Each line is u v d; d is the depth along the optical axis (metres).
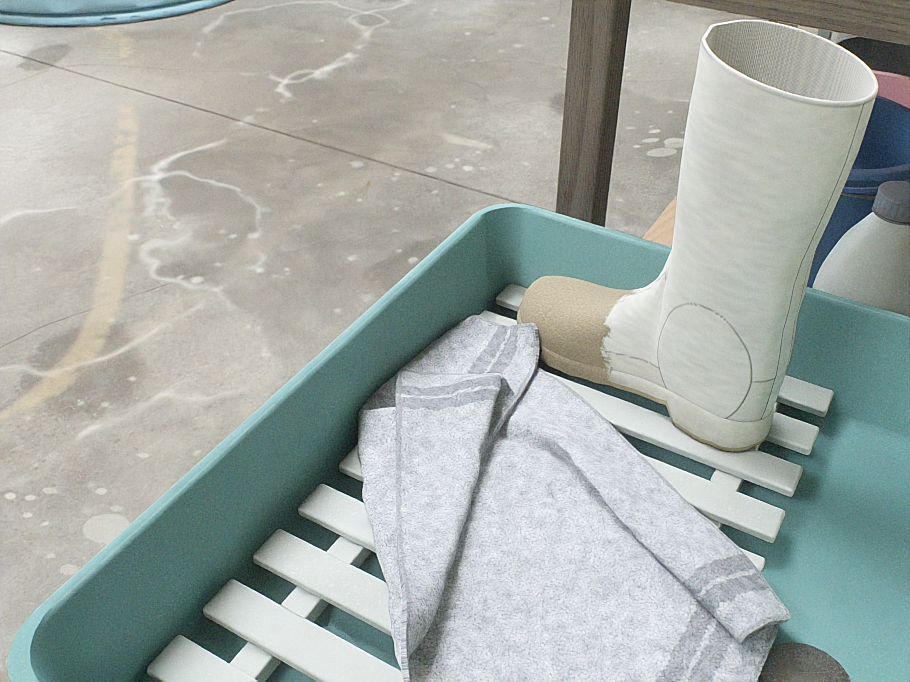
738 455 0.816
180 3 2.579
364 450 0.802
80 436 1.299
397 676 0.649
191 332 1.483
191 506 0.675
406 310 0.871
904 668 0.685
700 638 0.668
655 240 1.368
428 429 0.809
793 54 0.691
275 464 0.751
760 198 0.659
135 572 0.641
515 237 0.990
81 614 0.607
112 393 1.369
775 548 0.772
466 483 0.763
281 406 0.739
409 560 0.685
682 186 0.717
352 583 0.710
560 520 0.753
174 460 1.263
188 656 0.661
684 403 0.821
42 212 1.770
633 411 0.860
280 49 2.407
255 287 1.579
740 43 0.695
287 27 2.529
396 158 1.942
